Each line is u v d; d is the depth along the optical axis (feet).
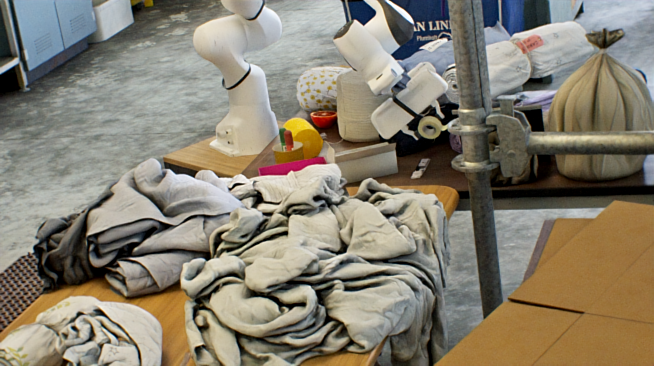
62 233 9.531
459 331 13.484
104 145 21.129
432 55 11.303
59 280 9.580
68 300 8.591
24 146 21.686
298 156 11.320
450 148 11.375
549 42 11.179
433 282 8.596
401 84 11.405
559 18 21.411
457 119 10.051
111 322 8.049
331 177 9.938
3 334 8.840
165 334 8.498
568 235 8.158
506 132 9.752
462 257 15.178
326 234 8.783
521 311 7.222
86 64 26.378
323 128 12.387
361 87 11.684
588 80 10.036
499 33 11.683
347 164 10.860
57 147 21.379
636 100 9.992
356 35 10.521
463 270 14.845
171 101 22.995
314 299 7.993
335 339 7.951
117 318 8.066
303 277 8.189
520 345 6.868
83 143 21.388
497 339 6.960
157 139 21.038
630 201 10.113
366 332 7.898
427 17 19.259
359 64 10.562
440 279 8.707
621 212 8.281
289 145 11.298
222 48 12.008
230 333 8.005
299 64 24.127
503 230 15.742
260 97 12.300
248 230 8.922
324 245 8.576
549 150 9.680
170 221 9.321
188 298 8.972
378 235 8.607
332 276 8.223
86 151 20.962
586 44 11.357
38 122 22.913
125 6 29.110
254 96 12.264
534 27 20.749
